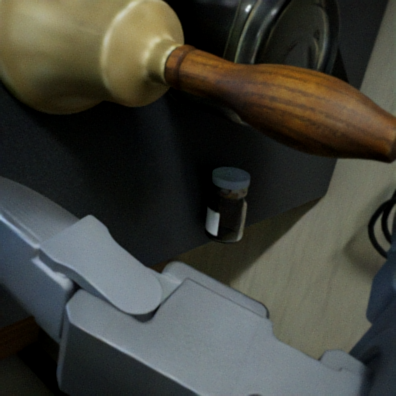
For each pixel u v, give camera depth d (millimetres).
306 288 600
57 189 272
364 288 551
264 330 100
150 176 325
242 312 102
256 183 430
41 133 250
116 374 95
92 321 92
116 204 312
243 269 658
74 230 106
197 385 88
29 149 249
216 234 375
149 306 97
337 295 574
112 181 301
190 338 95
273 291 633
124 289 99
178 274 108
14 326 933
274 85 161
